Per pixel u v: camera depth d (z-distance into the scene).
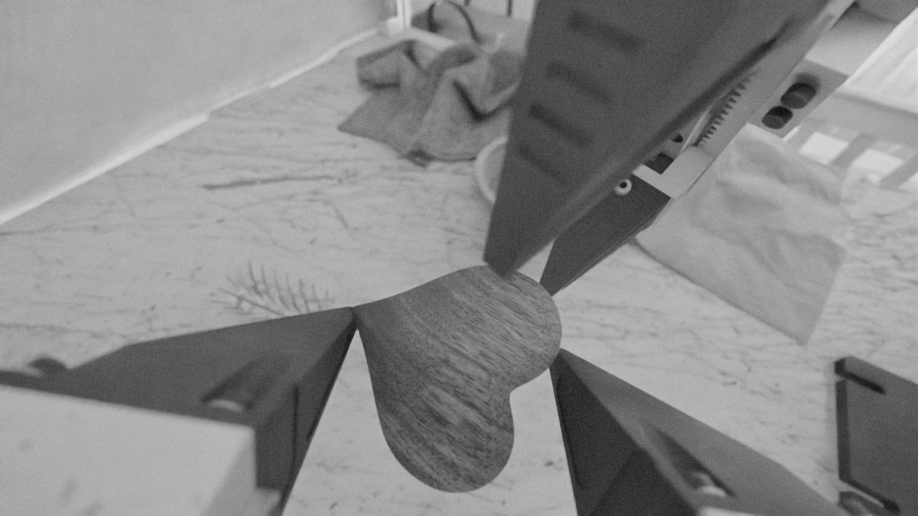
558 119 0.051
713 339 0.310
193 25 0.450
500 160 0.400
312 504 0.237
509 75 0.519
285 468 0.067
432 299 0.094
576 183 0.050
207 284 0.338
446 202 0.407
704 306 0.330
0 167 0.368
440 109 0.447
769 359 0.300
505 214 0.059
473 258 0.360
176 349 0.064
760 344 0.308
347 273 0.347
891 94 0.920
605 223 0.138
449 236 0.377
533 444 0.260
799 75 0.084
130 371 0.055
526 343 0.091
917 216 0.402
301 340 0.079
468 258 0.360
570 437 0.092
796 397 0.282
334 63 0.603
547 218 0.054
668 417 0.080
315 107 0.522
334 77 0.575
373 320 0.094
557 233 0.063
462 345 0.091
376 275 0.346
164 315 0.318
